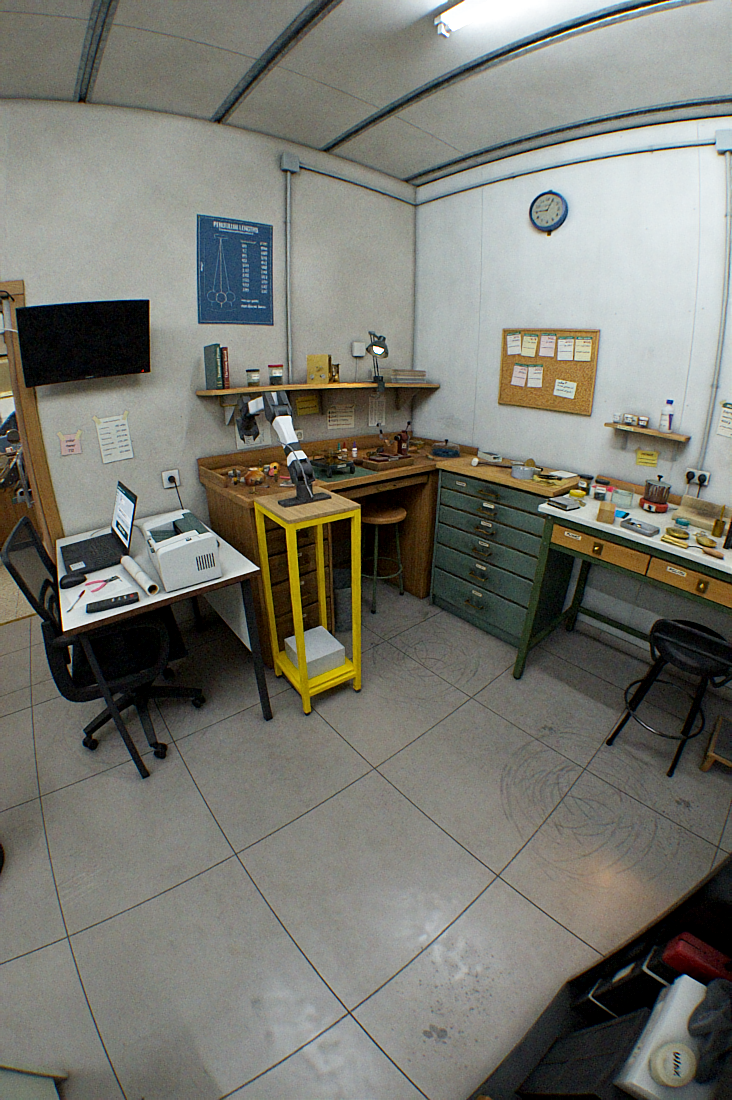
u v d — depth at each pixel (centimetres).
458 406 255.2
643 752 142.9
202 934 85.6
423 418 281.0
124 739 124.8
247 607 143.9
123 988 66.9
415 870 108.1
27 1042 45.9
